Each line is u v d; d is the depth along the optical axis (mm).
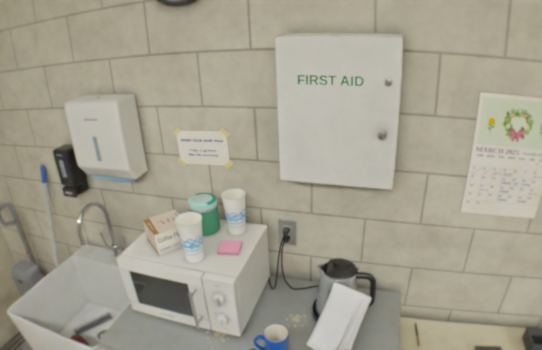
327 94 1043
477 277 1302
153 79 1356
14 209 1937
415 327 1389
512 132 1051
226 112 1326
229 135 1360
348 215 1357
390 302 1361
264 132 1316
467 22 966
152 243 1296
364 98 1016
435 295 1391
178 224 1210
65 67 1455
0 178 1940
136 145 1446
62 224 1906
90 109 1344
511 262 1233
